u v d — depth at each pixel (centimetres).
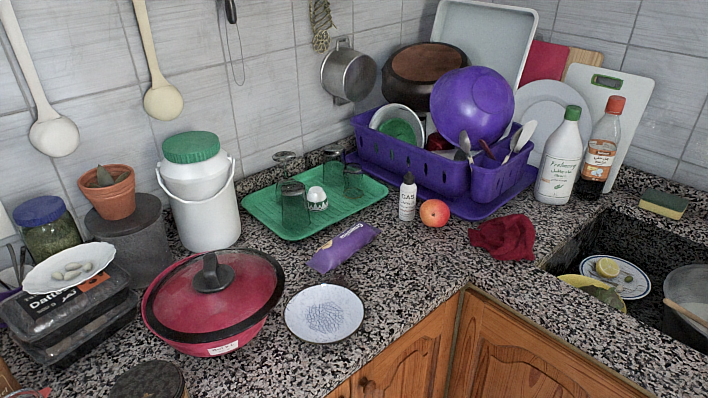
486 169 108.6
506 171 113.9
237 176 122.2
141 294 95.1
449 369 126.7
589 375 88.8
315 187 119.6
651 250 120.3
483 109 111.2
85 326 83.6
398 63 130.6
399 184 129.9
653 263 121.2
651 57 112.4
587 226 118.7
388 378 101.0
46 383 77.7
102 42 88.0
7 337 86.1
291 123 127.3
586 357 90.4
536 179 122.6
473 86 111.6
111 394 69.1
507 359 105.4
